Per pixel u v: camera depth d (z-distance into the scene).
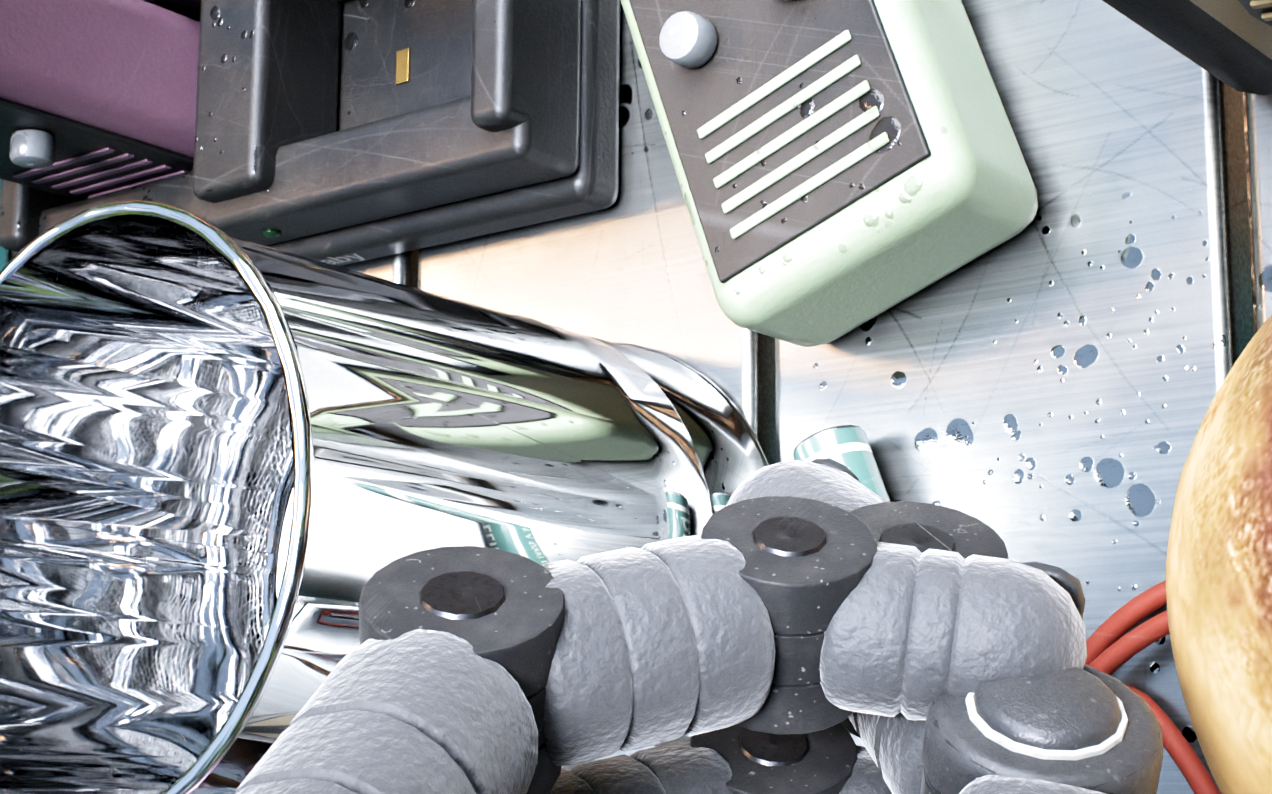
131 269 0.376
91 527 0.405
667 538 0.384
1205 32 0.333
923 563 0.251
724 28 0.400
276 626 0.311
